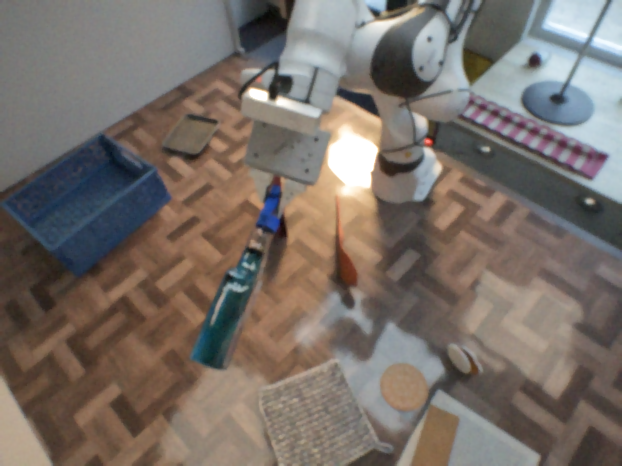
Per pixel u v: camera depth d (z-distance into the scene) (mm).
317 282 1024
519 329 926
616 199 1497
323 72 539
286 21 3184
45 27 1107
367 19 583
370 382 880
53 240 1135
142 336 969
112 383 910
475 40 2263
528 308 953
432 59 521
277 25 3158
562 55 2006
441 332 933
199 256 1087
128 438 844
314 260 1060
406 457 795
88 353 953
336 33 530
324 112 585
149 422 860
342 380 875
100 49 1245
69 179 1188
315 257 1065
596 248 1032
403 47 506
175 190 1224
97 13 1183
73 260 1032
